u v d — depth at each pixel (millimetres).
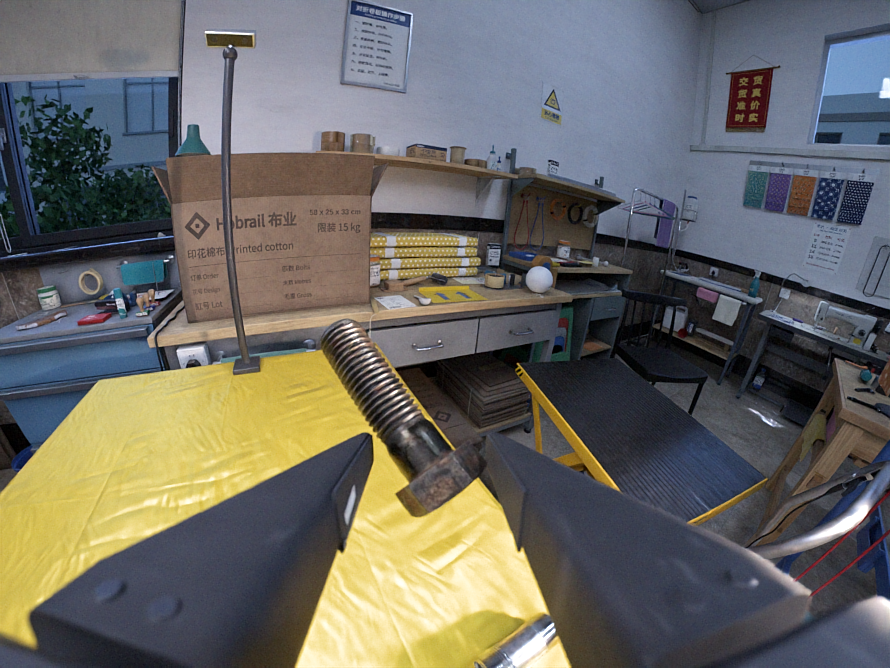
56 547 183
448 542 309
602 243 2283
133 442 352
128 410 413
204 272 730
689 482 544
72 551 187
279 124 1082
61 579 160
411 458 119
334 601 230
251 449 401
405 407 130
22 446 853
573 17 1431
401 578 263
